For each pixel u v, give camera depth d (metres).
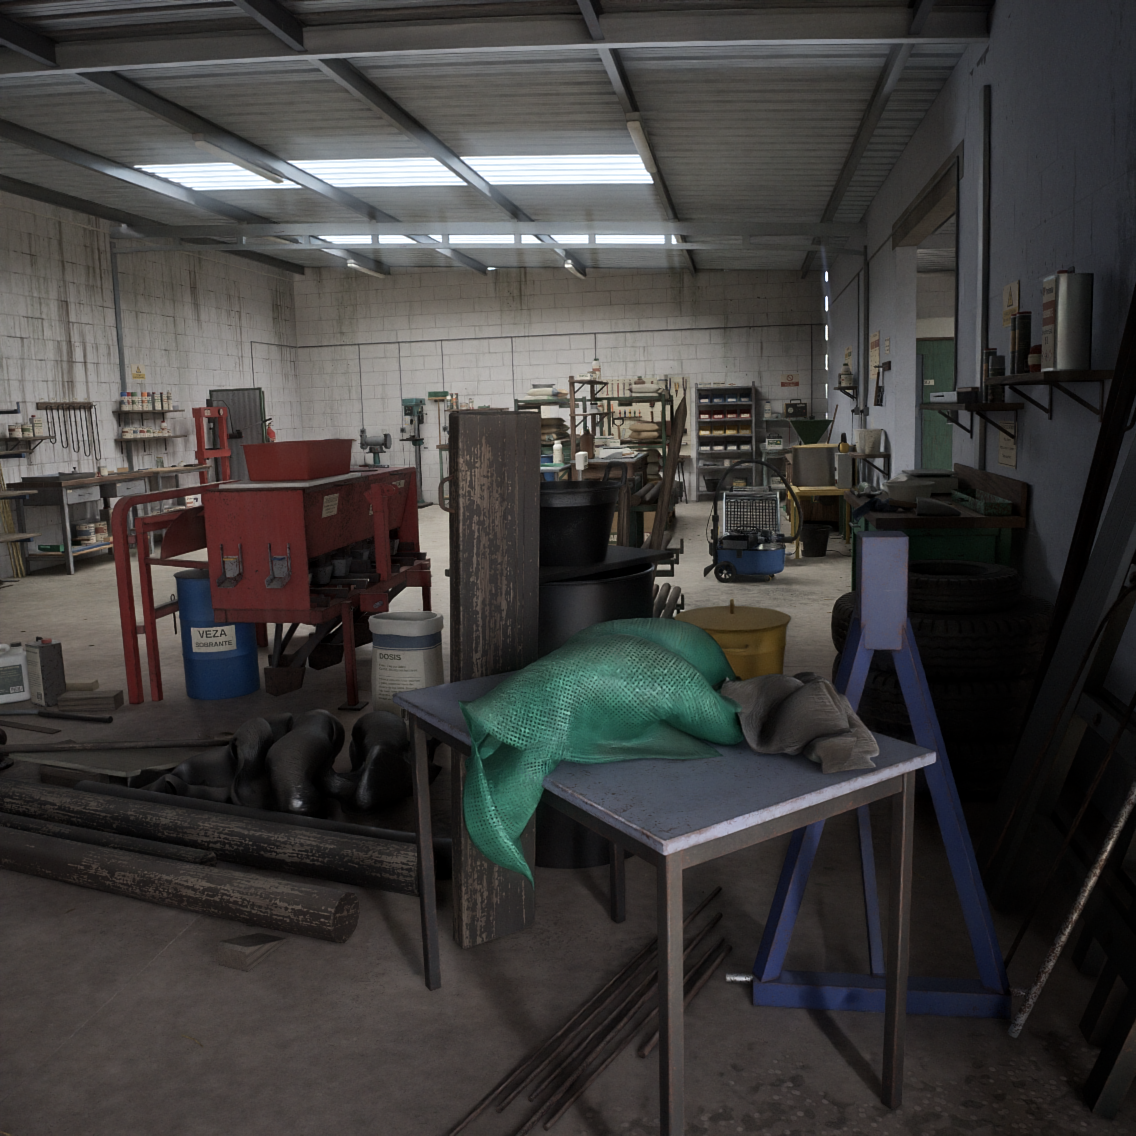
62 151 7.481
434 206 9.918
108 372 10.537
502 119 6.725
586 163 7.974
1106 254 3.103
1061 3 3.455
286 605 4.429
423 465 15.018
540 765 1.694
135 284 11.004
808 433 9.794
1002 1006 2.125
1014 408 4.082
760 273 13.762
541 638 2.846
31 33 5.091
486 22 4.923
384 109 6.215
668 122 6.668
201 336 12.392
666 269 13.976
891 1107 1.862
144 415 11.196
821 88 5.812
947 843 2.158
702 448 13.985
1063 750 2.482
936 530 4.136
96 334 10.330
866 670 2.189
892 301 7.714
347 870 2.808
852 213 9.599
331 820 3.094
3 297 8.973
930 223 6.492
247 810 3.176
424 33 4.990
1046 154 3.699
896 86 5.709
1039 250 3.825
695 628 1.958
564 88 6.000
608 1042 2.098
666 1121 1.546
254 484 4.418
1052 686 2.664
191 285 12.150
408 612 4.183
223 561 4.438
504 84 5.996
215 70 5.764
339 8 4.795
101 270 10.399
